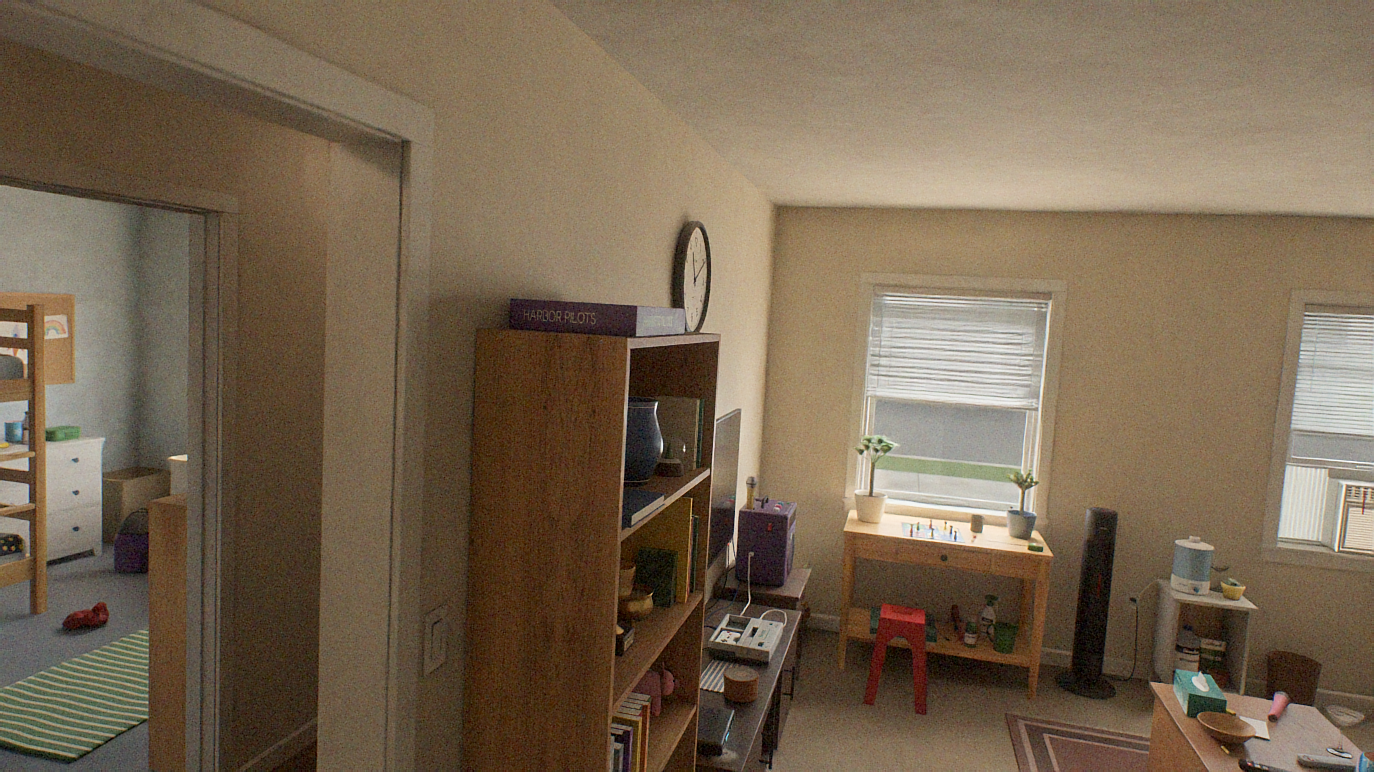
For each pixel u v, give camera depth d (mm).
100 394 5785
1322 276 4053
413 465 1352
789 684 3490
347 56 1147
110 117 2308
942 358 4586
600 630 1515
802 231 4716
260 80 981
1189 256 4202
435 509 1457
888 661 4421
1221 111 2282
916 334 4622
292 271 3030
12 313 4333
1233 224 4141
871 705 3902
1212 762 2638
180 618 2984
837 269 4678
